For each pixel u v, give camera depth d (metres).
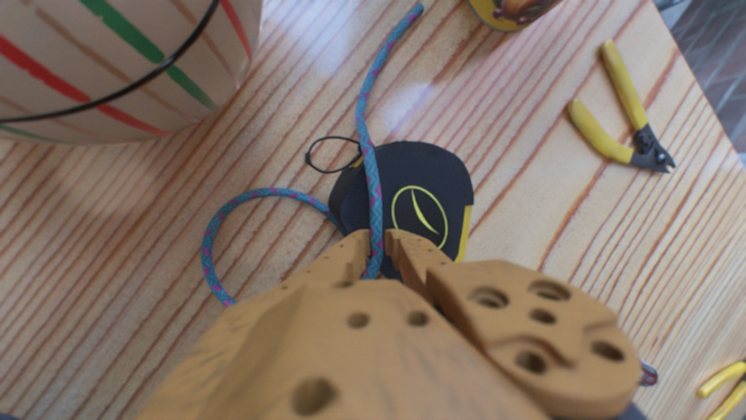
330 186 0.159
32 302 0.129
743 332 0.312
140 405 0.148
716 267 0.278
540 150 0.197
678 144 0.236
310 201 0.152
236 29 0.075
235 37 0.076
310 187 0.156
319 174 0.157
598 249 0.228
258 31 0.090
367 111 0.159
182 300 0.147
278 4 0.139
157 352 0.147
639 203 0.233
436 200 0.134
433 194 0.133
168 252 0.141
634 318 0.254
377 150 0.120
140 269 0.139
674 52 0.219
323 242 0.163
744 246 0.287
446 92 0.171
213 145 0.140
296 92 0.147
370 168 0.107
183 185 0.139
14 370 0.131
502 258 0.202
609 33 0.199
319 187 0.158
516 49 0.180
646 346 0.265
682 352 0.284
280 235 0.156
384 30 0.155
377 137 0.163
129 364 0.144
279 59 0.143
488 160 0.186
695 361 0.293
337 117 0.155
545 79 0.189
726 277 0.286
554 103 0.194
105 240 0.133
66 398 0.138
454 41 0.167
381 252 0.111
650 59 0.213
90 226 0.131
